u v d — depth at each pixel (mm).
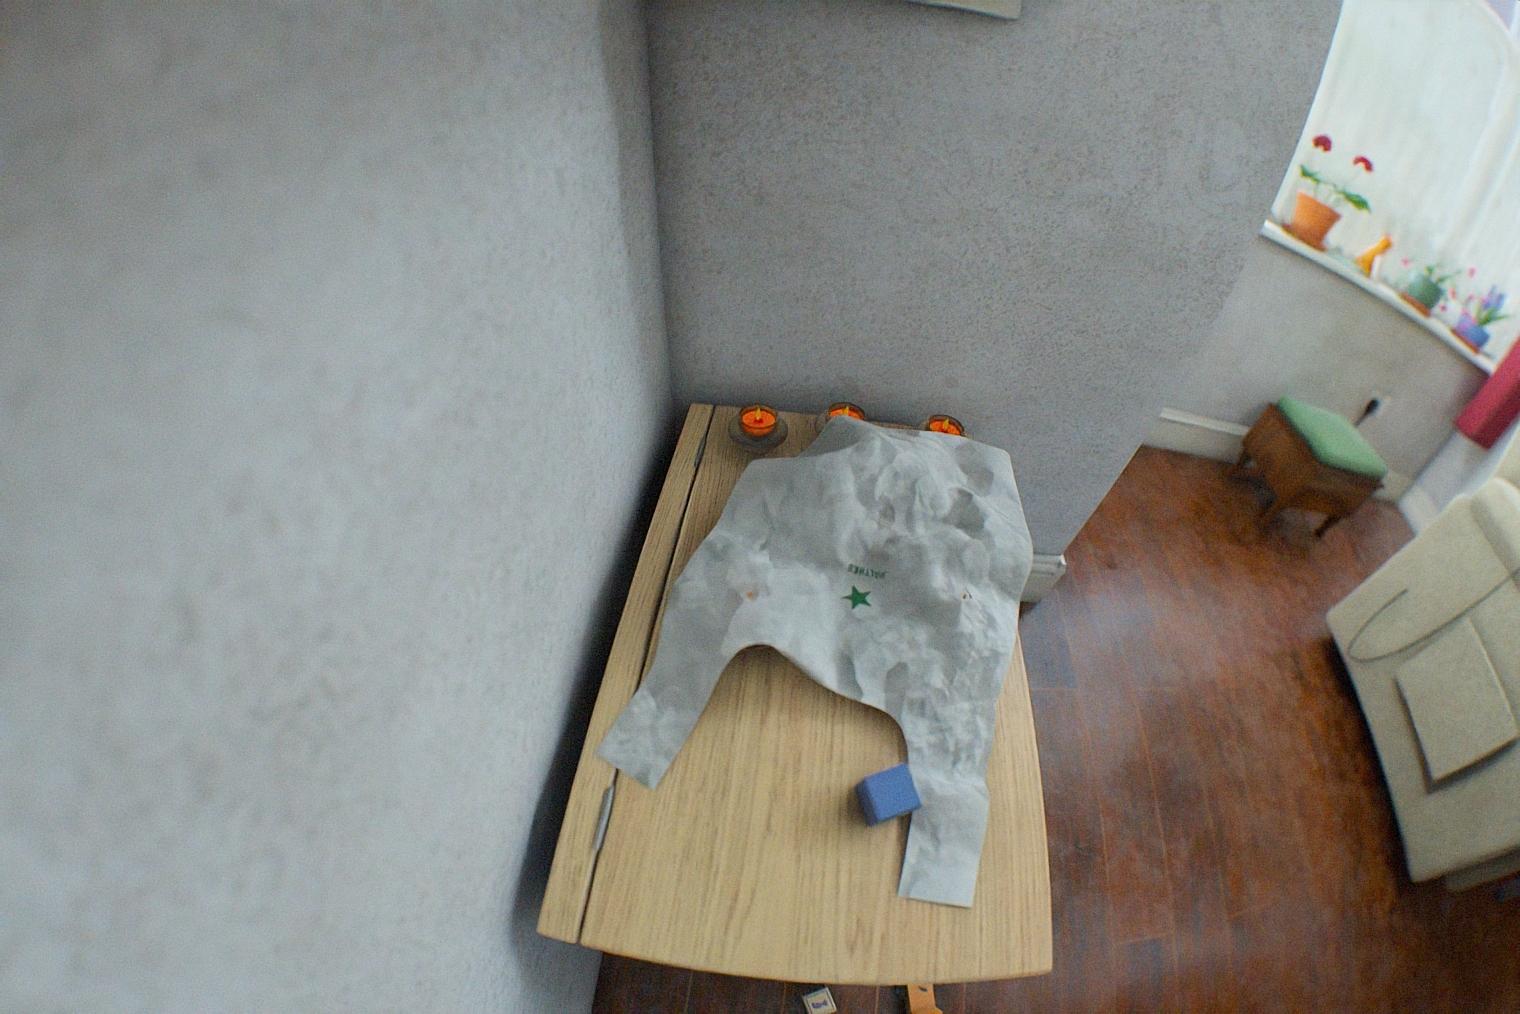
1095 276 462
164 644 86
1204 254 405
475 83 176
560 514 367
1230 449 1211
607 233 374
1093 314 495
